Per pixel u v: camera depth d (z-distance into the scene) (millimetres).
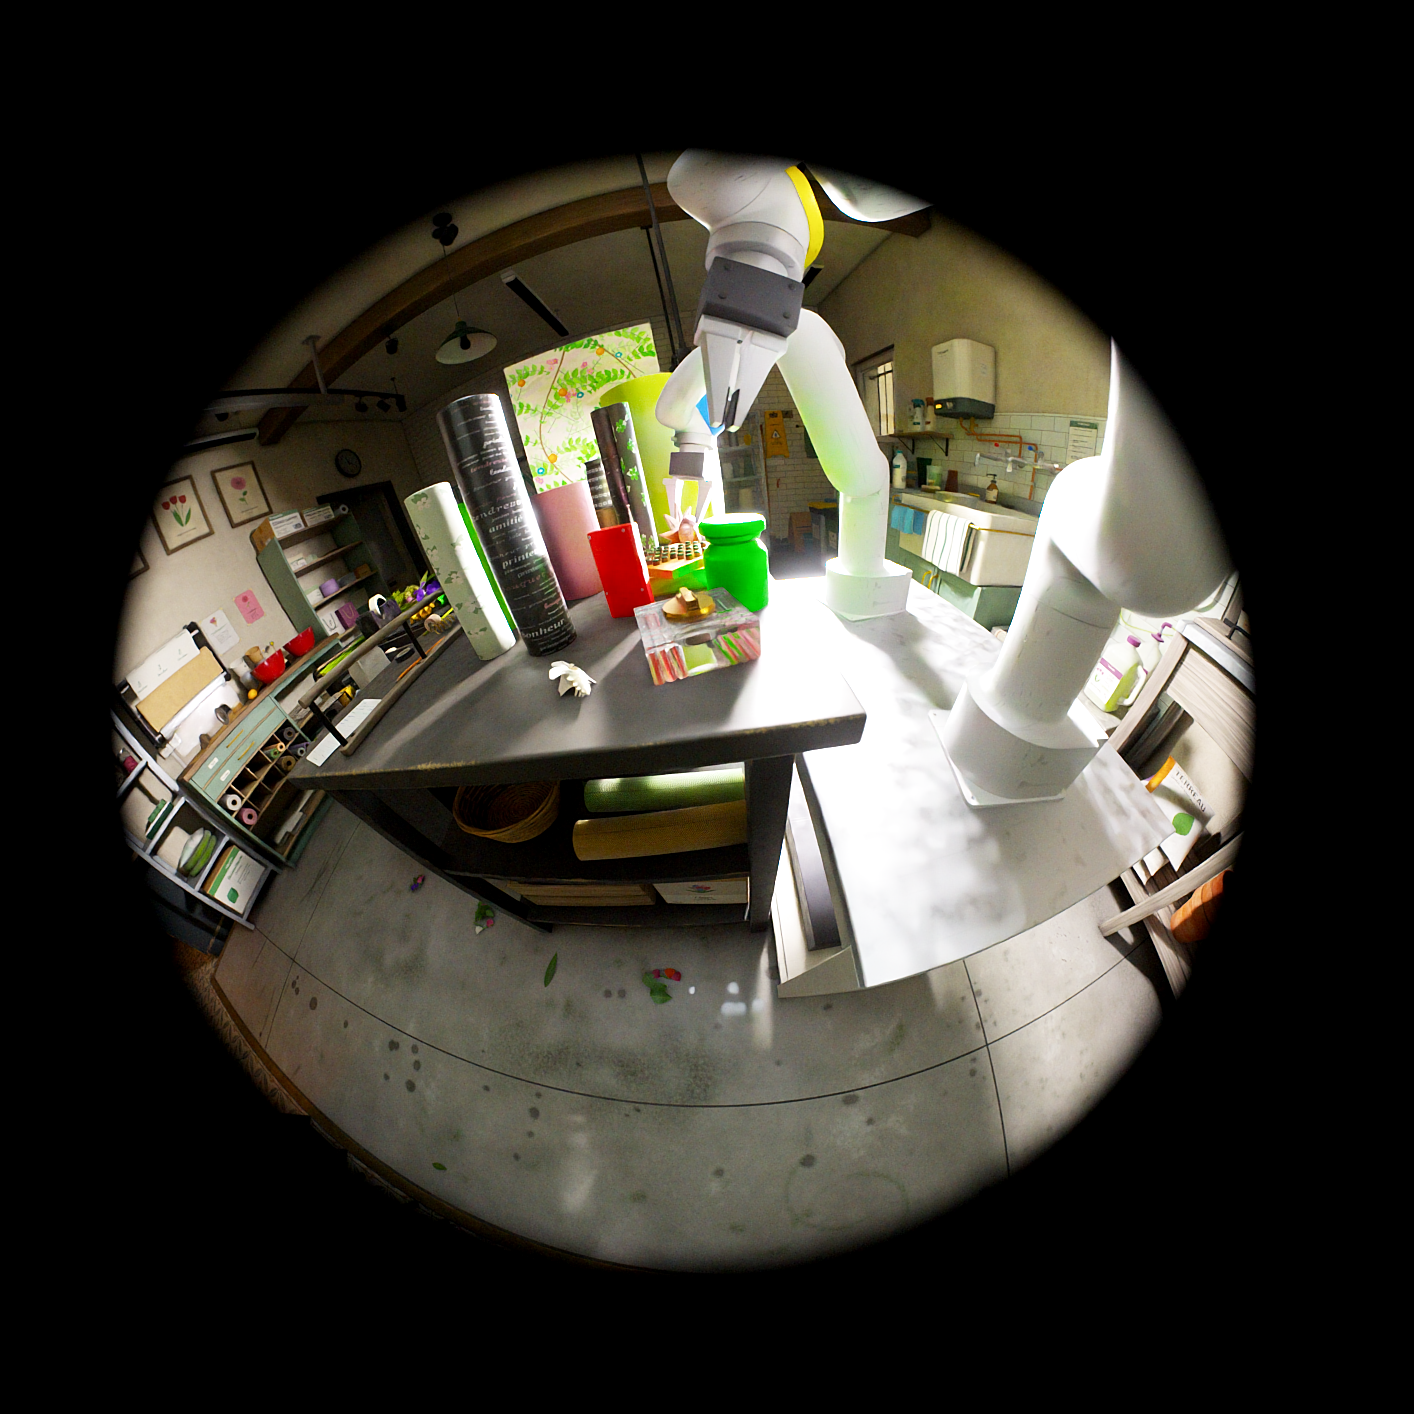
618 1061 575
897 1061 449
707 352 154
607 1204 251
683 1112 458
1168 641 426
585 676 293
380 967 750
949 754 260
